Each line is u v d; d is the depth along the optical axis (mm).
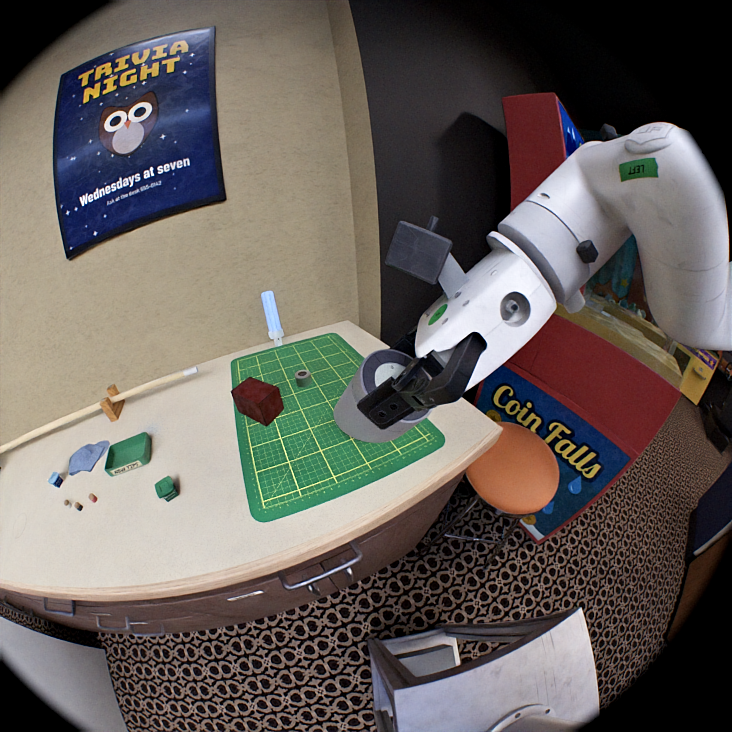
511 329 116
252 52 206
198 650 470
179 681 302
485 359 130
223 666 429
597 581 373
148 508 261
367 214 529
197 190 388
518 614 470
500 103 368
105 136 195
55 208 222
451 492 483
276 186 468
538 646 95
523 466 524
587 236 73
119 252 378
